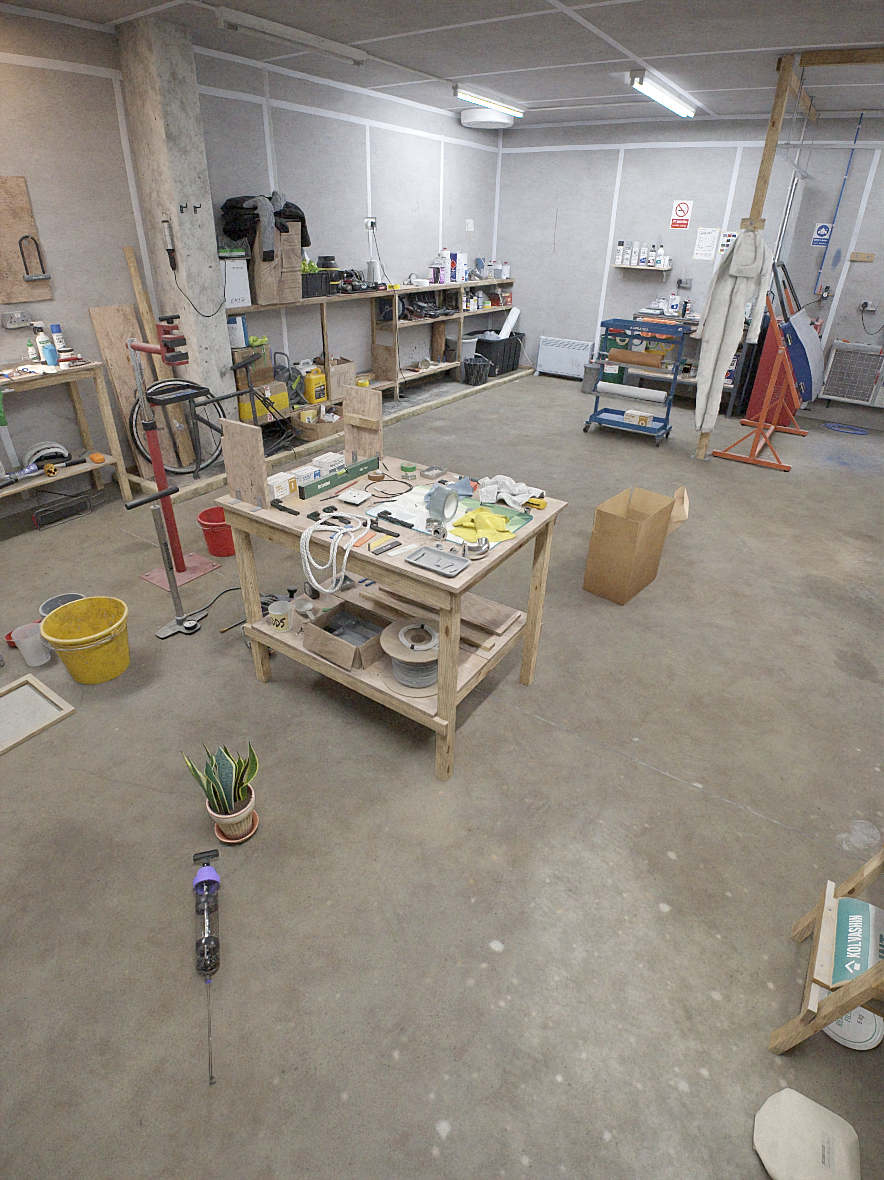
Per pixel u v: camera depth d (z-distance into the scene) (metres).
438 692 1.876
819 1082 1.307
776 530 3.854
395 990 1.481
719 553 3.558
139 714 2.301
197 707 2.344
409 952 1.563
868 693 2.486
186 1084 1.292
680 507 3.314
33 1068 1.299
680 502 3.581
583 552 3.530
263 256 4.328
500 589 3.153
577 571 3.334
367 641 2.081
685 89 4.729
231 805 1.769
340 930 1.609
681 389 6.938
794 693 2.482
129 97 3.581
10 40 3.034
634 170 6.261
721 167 5.825
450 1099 1.285
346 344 5.887
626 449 5.196
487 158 6.801
